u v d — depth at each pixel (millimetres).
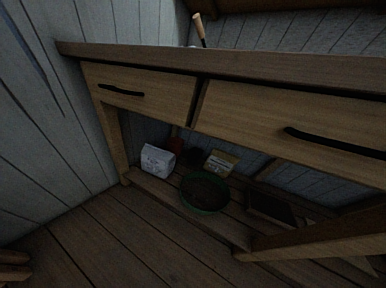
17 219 388
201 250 494
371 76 92
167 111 223
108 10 306
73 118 368
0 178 306
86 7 274
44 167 373
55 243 430
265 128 158
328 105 119
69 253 414
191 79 170
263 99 142
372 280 392
